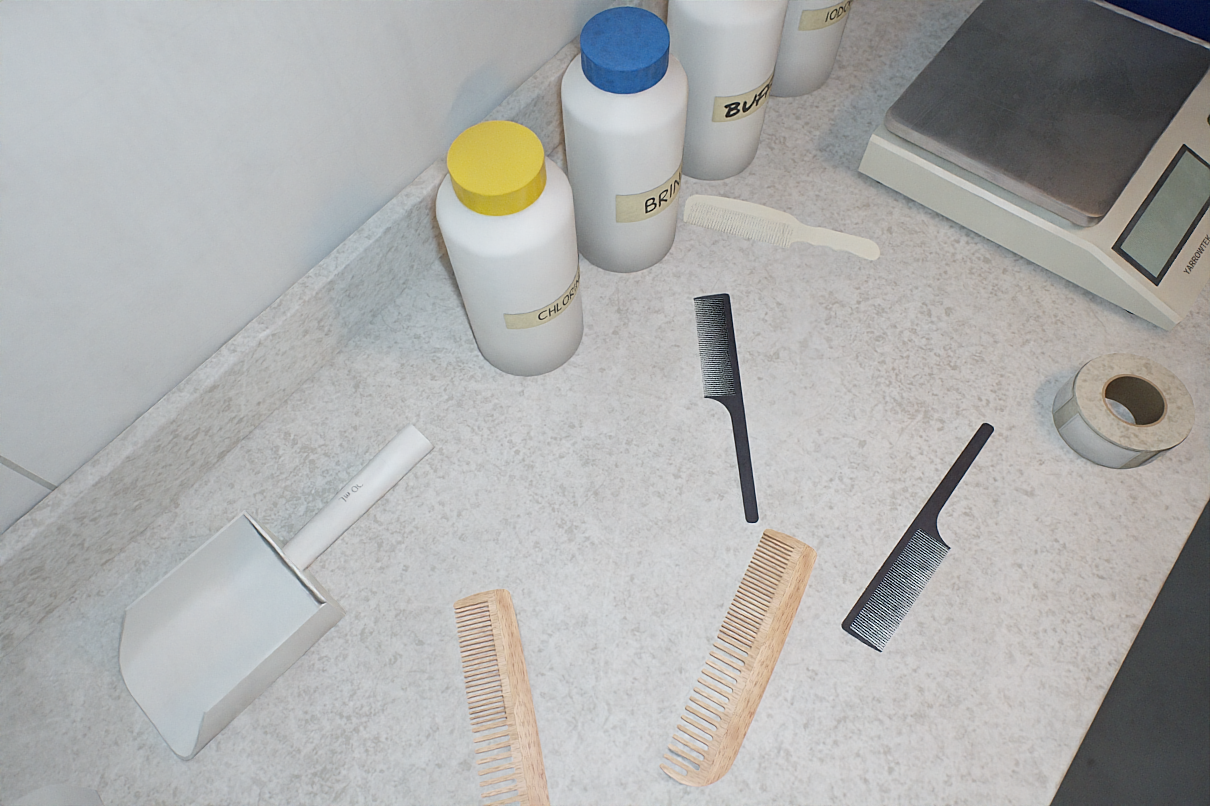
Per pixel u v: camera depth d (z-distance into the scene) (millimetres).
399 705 560
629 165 593
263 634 582
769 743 543
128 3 419
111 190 468
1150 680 1385
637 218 646
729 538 605
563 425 650
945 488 616
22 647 586
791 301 695
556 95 729
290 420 659
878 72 811
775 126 784
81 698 569
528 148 509
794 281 705
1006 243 695
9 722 564
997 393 652
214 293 570
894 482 621
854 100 796
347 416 659
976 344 672
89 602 598
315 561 606
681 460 634
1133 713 1363
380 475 567
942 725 546
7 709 568
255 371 616
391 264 674
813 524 608
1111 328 675
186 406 579
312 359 662
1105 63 703
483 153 508
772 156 768
